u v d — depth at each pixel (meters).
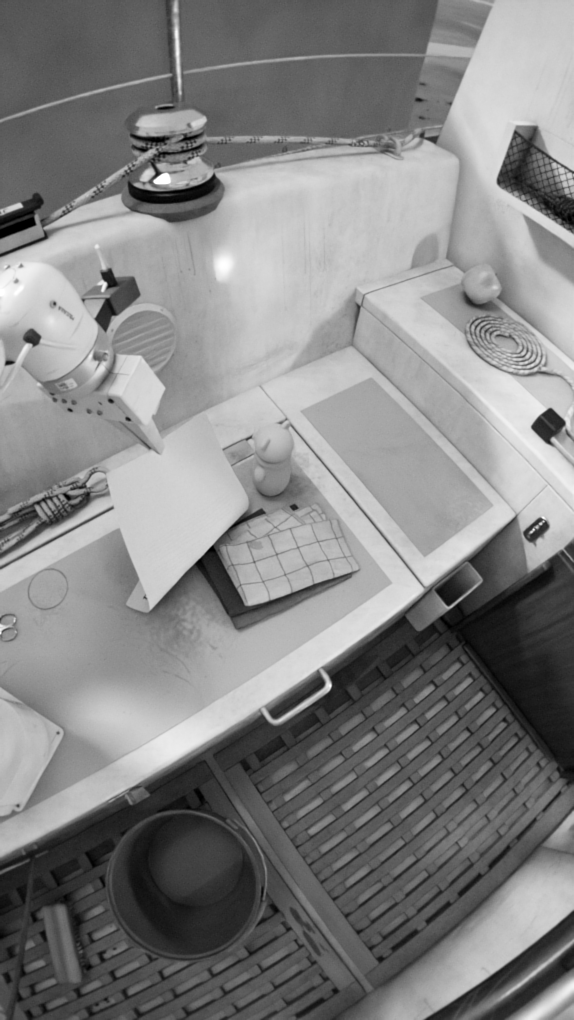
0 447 0.644
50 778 0.528
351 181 0.685
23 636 0.621
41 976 0.619
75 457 0.740
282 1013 0.619
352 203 0.715
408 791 0.849
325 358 0.928
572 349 0.785
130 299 0.424
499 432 0.724
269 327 0.801
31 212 0.502
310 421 0.840
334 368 0.914
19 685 0.585
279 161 0.680
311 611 0.665
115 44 0.576
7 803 0.462
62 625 0.633
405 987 0.621
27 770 0.490
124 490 0.538
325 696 0.944
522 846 0.784
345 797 0.842
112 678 0.602
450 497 0.774
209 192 0.582
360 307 0.895
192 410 0.826
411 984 0.621
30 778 0.504
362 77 0.918
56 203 0.731
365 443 0.822
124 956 0.660
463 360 0.765
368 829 0.810
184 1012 0.615
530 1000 0.206
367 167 0.693
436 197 0.803
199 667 0.617
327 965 0.671
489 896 0.749
